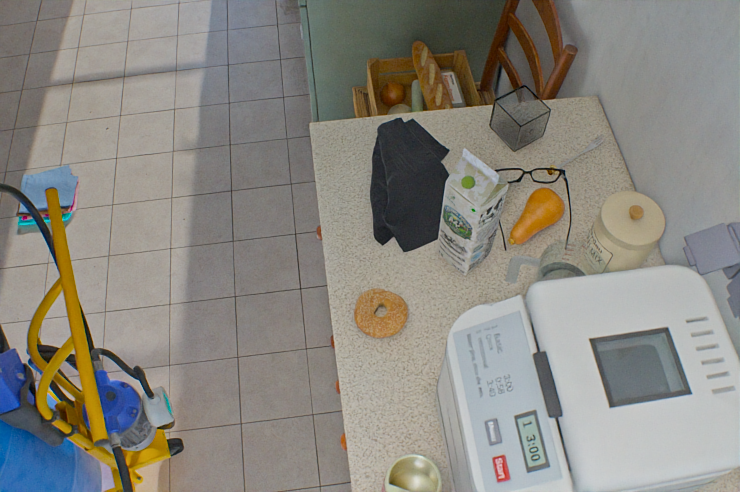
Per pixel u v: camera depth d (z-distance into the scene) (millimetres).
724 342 790
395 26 1868
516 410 795
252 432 1895
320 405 1939
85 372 1040
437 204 1252
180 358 2005
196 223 2248
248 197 2304
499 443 788
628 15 1223
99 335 2038
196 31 2721
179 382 1967
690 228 1105
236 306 2095
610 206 1090
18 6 2812
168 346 2024
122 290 2118
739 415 744
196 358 2006
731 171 969
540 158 1314
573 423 741
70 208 2255
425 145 1319
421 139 1331
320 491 1816
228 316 2077
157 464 1844
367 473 1007
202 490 1811
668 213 1174
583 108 1383
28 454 1303
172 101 2525
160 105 2514
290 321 2072
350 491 1817
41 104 2517
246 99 2531
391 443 1031
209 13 2778
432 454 1023
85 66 2620
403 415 1054
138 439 1571
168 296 2109
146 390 1485
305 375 1984
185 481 1822
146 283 2132
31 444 1320
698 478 760
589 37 1411
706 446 726
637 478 711
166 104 2517
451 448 937
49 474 1387
